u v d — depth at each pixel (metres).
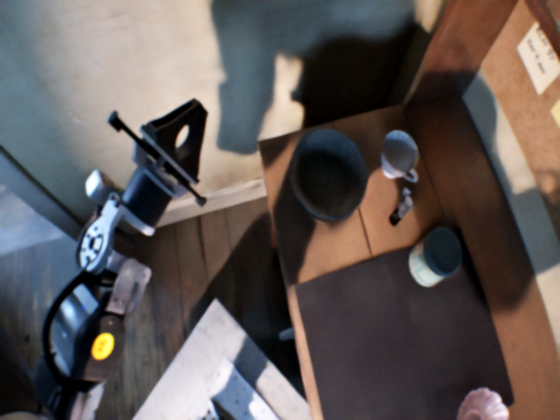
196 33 0.745
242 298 1.357
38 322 1.293
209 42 0.777
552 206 0.552
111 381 1.230
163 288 1.364
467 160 0.720
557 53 0.340
